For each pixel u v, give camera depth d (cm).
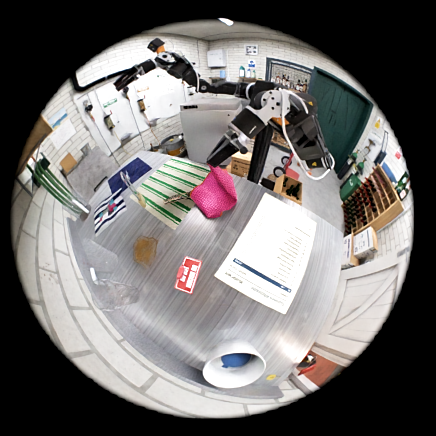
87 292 17.7
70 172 64.2
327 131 133.6
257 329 19.3
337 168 166.6
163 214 35.2
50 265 10.0
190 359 15.7
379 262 30.1
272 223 31.8
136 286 25.3
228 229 31.9
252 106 35.3
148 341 16.9
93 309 14.9
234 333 19.4
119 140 107.0
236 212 34.2
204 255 29.0
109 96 55.8
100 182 80.2
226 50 69.8
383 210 38.9
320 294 20.5
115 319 16.6
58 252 16.2
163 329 20.0
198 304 23.4
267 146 50.3
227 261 27.9
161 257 29.1
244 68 100.8
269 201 35.3
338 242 26.6
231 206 34.2
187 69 20.3
